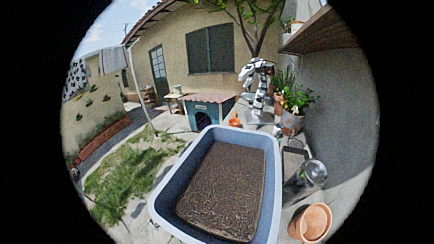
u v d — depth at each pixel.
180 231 0.086
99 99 1.456
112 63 0.583
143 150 1.441
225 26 1.400
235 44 1.513
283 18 0.715
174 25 1.614
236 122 0.551
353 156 0.095
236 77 1.860
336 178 0.137
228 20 1.278
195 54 1.951
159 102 3.344
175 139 1.649
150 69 2.666
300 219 0.092
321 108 0.309
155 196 0.134
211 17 1.323
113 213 0.384
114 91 1.887
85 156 0.866
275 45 1.253
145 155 1.283
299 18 0.342
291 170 0.272
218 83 2.080
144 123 2.295
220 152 0.311
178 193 0.193
